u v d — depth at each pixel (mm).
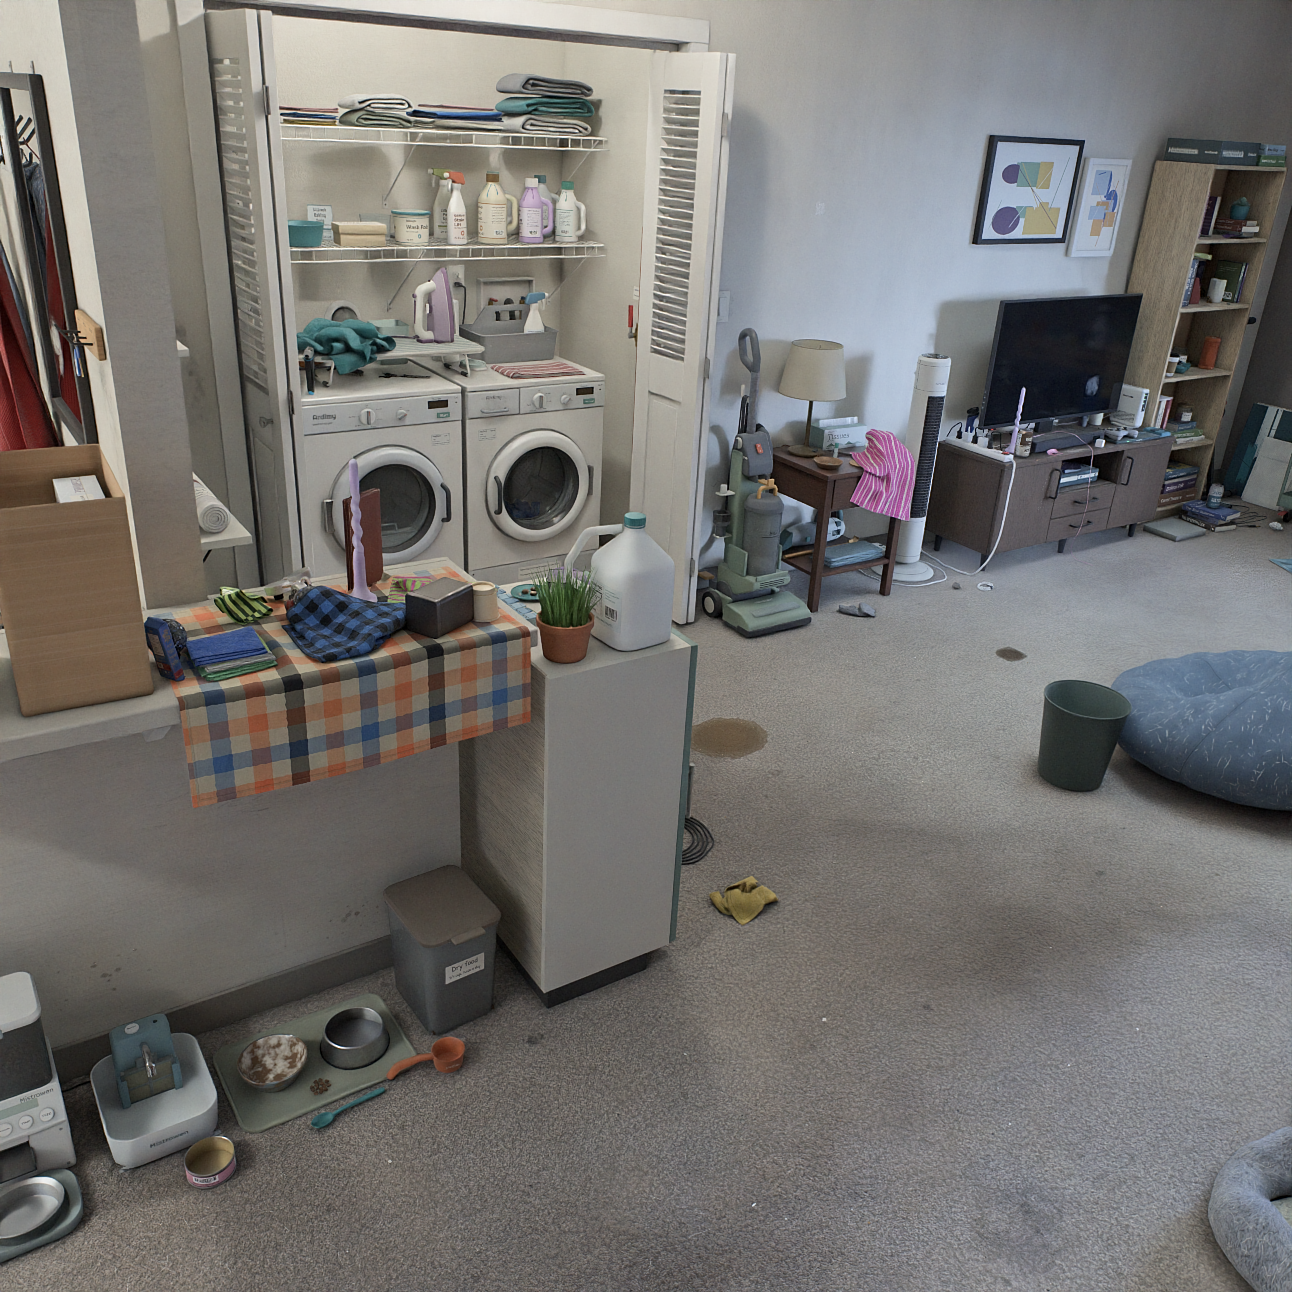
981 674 4192
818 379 4400
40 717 1748
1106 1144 2268
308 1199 2061
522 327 4727
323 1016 2466
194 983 2364
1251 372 6441
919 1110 2321
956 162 4696
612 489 5045
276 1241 1982
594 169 4676
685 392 4090
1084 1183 2181
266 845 2332
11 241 2822
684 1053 2428
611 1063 2392
